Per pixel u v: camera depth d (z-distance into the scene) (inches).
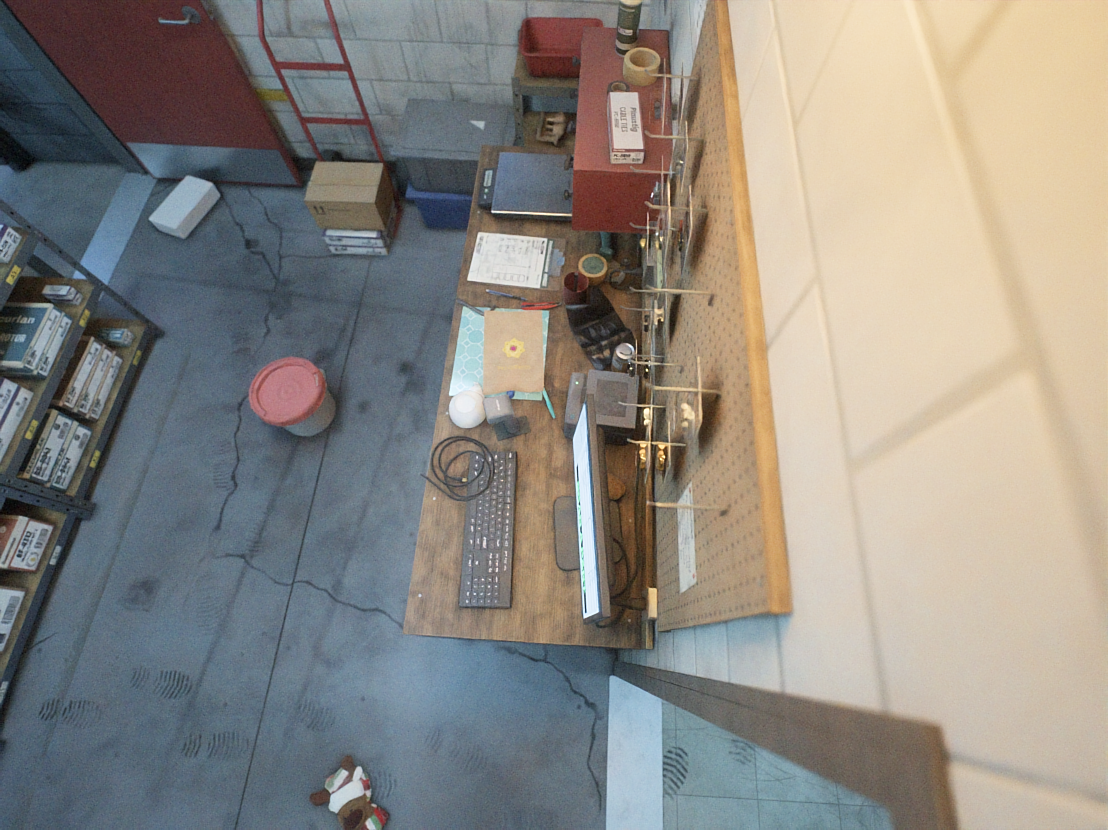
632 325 73.23
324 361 110.74
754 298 28.46
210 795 81.29
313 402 95.47
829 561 19.62
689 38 53.45
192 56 100.34
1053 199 10.94
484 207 81.23
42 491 88.30
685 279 44.18
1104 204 9.83
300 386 98.04
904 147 16.23
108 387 102.22
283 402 96.77
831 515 19.67
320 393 96.75
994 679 11.78
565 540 61.42
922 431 14.83
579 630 58.16
